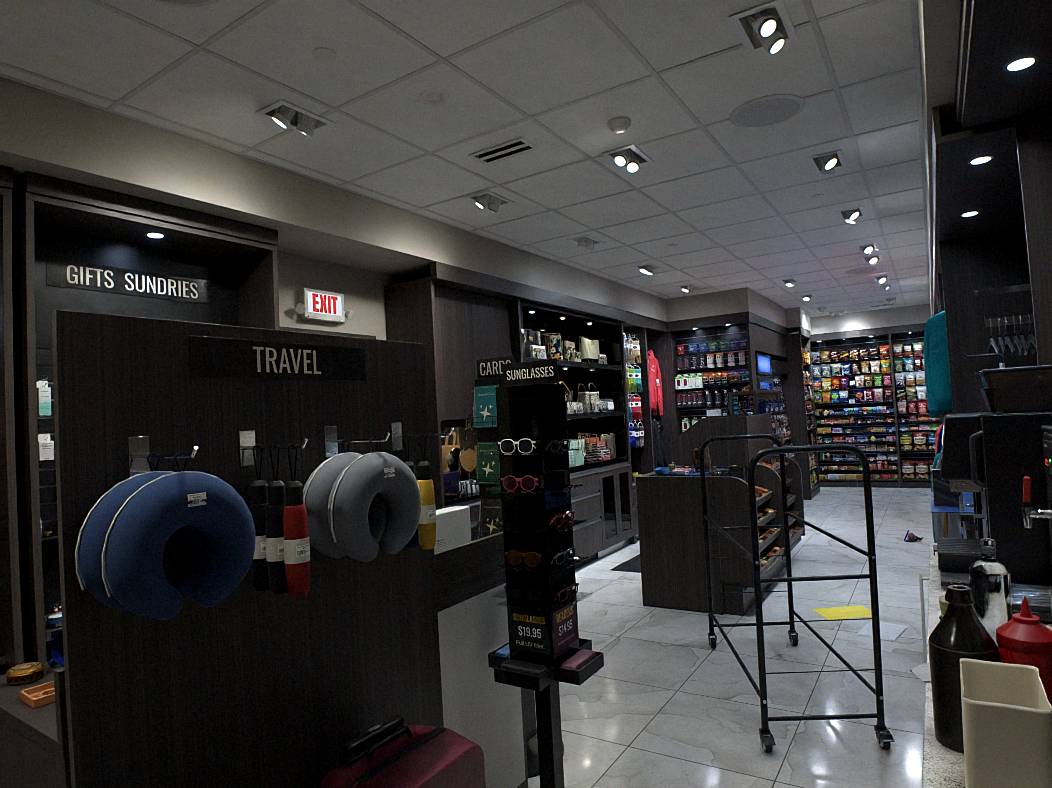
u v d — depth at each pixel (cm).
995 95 204.3
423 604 190.1
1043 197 215.1
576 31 227.5
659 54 245.6
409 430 190.2
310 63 237.9
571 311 607.9
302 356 159.1
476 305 493.5
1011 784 75.6
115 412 121.6
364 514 146.8
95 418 118.5
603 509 633.6
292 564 132.7
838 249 584.8
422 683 187.3
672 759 260.9
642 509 472.3
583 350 660.9
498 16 216.4
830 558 577.3
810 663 348.5
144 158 273.6
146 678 122.7
